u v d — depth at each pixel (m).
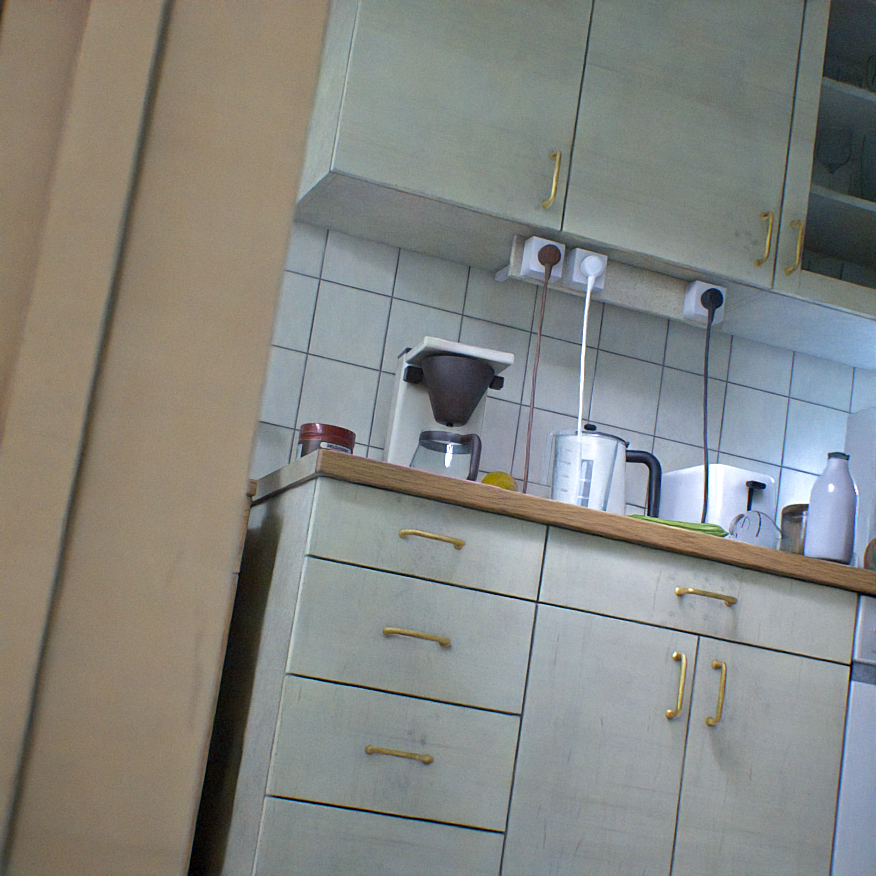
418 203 3.410
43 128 0.700
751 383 3.914
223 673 3.269
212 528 0.700
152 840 0.675
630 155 3.520
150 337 0.703
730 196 3.583
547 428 3.734
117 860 0.670
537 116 3.463
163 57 0.721
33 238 0.693
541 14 3.497
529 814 2.987
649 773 3.071
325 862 2.859
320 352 3.590
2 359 0.682
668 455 3.820
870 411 3.717
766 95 3.646
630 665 3.088
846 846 3.179
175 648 0.689
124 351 0.698
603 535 3.100
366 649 2.933
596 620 3.078
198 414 0.705
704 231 3.551
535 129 3.457
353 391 3.601
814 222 3.844
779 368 3.943
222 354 0.712
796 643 3.203
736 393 3.898
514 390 3.721
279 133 0.733
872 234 3.862
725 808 3.110
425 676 2.960
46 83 0.703
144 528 0.691
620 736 3.062
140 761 0.678
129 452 0.693
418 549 2.988
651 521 3.277
